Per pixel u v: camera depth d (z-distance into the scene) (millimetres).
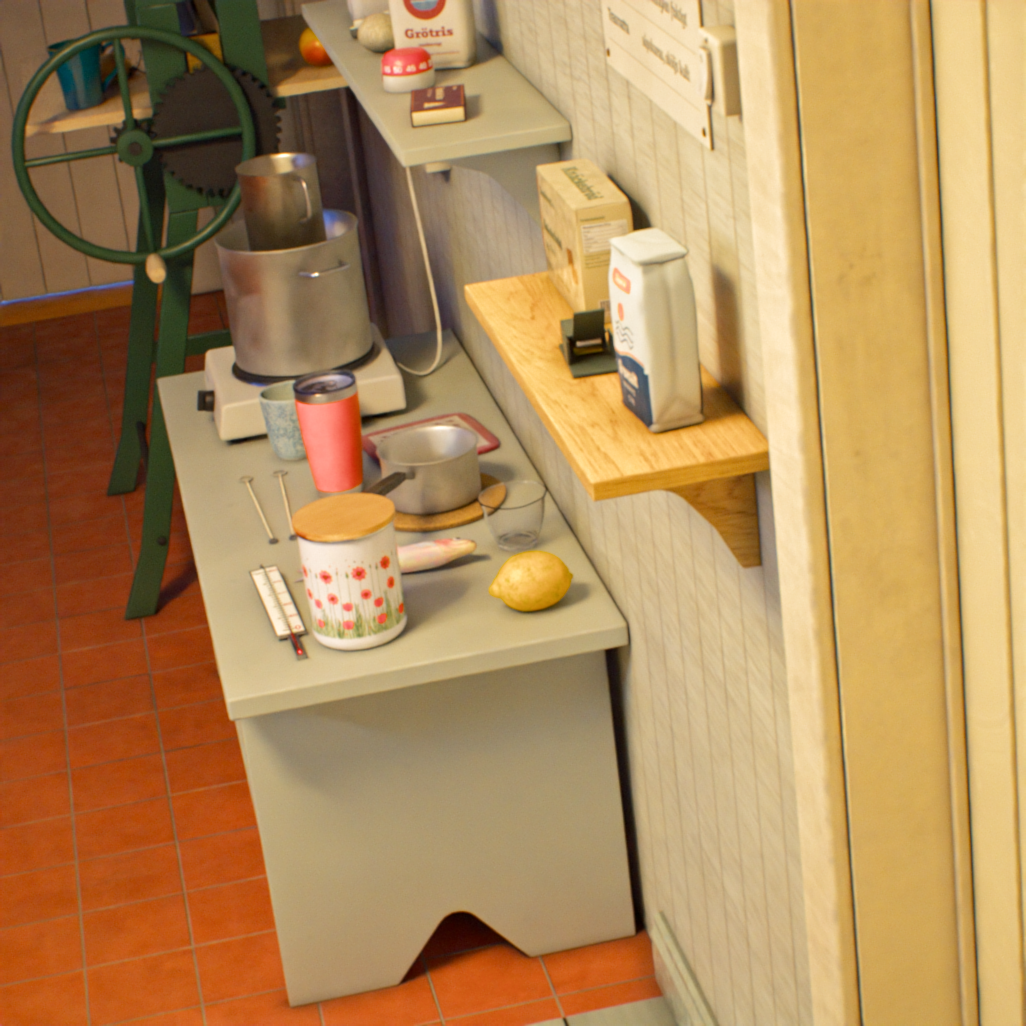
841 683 2156
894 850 2226
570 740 3242
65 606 4593
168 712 4146
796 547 2138
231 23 4160
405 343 4178
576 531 3364
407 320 4869
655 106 2456
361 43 3343
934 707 2182
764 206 2042
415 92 3034
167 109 4165
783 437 2115
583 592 3194
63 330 6133
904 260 2026
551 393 2423
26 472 5256
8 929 3568
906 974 2277
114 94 4335
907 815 2216
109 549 4819
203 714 4125
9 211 6284
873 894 2239
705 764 2791
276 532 3492
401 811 3231
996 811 2142
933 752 2198
